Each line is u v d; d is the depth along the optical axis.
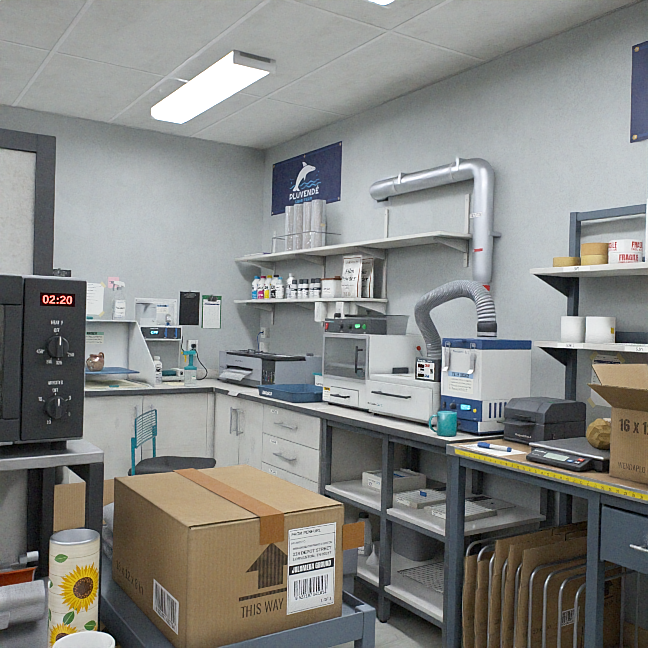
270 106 4.431
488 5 2.949
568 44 3.171
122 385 4.514
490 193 3.443
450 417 2.882
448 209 3.806
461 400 2.994
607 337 2.768
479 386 2.908
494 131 3.536
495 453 2.539
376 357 3.572
